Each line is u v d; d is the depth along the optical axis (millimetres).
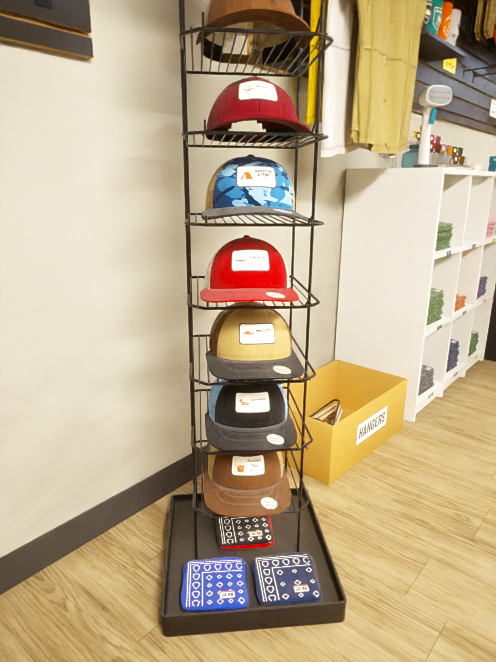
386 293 1834
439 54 2046
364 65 1285
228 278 892
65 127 989
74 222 1044
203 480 1069
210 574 1071
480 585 1114
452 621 1021
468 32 2361
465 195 1864
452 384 2240
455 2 2273
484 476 1533
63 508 1164
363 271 1875
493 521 1327
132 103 1095
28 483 1080
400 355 1852
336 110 1300
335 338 2041
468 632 996
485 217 2112
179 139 1216
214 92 1273
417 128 2256
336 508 1374
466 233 2176
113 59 1040
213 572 1077
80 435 1160
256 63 929
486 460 1622
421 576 1138
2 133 900
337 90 1284
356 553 1207
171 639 975
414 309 1777
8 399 1007
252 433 951
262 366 905
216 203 874
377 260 1828
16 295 978
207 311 1414
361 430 1567
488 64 2801
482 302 2324
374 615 1034
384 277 1825
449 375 2164
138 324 1229
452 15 1996
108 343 1171
